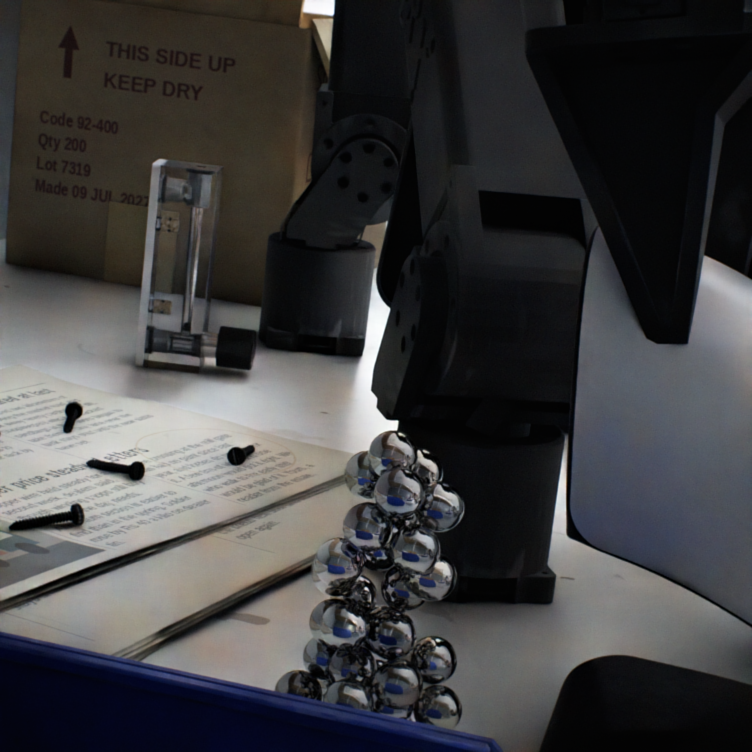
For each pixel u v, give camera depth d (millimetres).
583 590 696
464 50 673
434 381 638
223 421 843
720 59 473
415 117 702
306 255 1025
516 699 585
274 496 744
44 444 779
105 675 381
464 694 584
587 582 705
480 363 625
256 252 1144
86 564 637
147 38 1138
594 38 457
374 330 1122
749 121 566
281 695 376
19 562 635
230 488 747
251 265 1147
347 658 478
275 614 634
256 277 1147
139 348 959
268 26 1115
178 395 913
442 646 482
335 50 1008
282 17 1114
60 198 1175
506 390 638
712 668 632
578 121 479
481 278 620
